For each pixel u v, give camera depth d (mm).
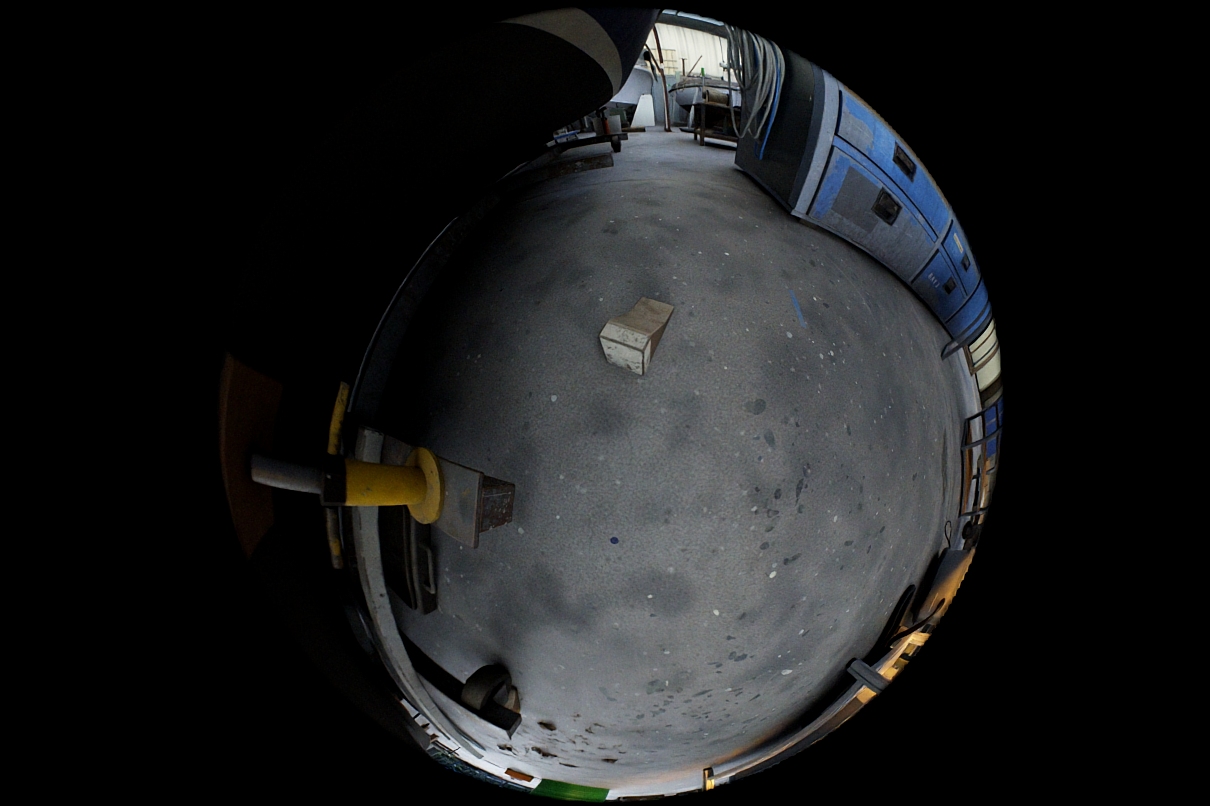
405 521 273
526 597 268
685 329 361
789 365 308
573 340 392
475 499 159
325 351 131
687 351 349
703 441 304
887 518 153
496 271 527
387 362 371
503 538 307
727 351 336
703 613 218
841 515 207
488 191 536
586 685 182
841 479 227
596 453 326
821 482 239
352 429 245
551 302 434
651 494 295
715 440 300
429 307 568
